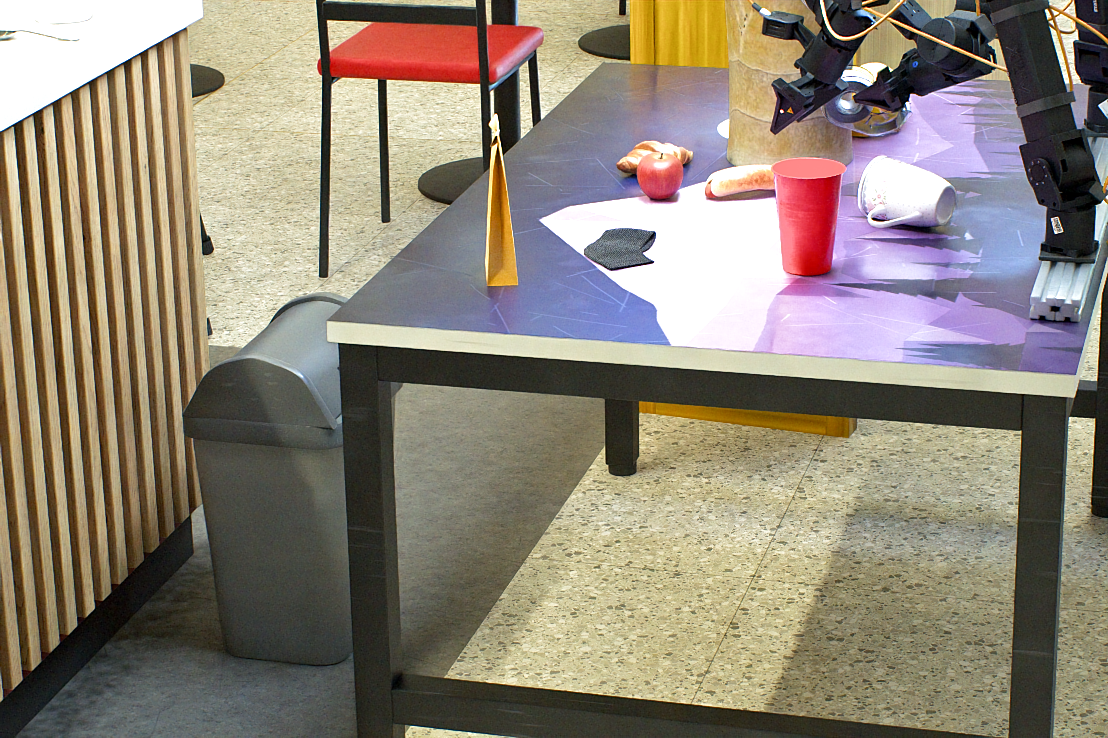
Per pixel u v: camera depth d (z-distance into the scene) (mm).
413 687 3504
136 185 4048
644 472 4778
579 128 4174
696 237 3630
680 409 5023
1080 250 3396
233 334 5520
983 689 3963
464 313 3351
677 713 3421
